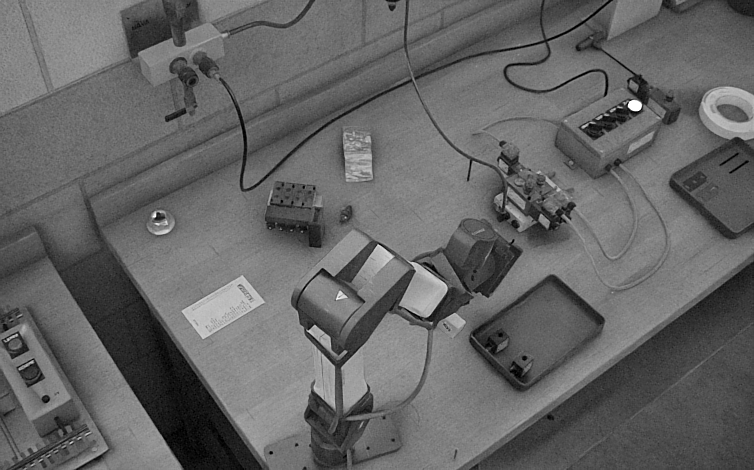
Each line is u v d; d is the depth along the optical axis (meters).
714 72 1.924
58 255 1.644
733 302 2.413
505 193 1.592
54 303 1.537
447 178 1.723
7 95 1.345
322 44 1.699
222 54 1.448
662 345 2.328
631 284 1.570
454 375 1.463
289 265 1.593
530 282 1.577
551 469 2.116
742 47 1.978
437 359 1.481
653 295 1.563
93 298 1.786
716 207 1.683
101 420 1.404
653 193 1.707
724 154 1.768
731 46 1.979
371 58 1.815
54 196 1.541
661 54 1.956
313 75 1.743
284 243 1.623
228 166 1.735
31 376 1.354
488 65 1.922
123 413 1.412
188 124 1.625
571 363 1.478
